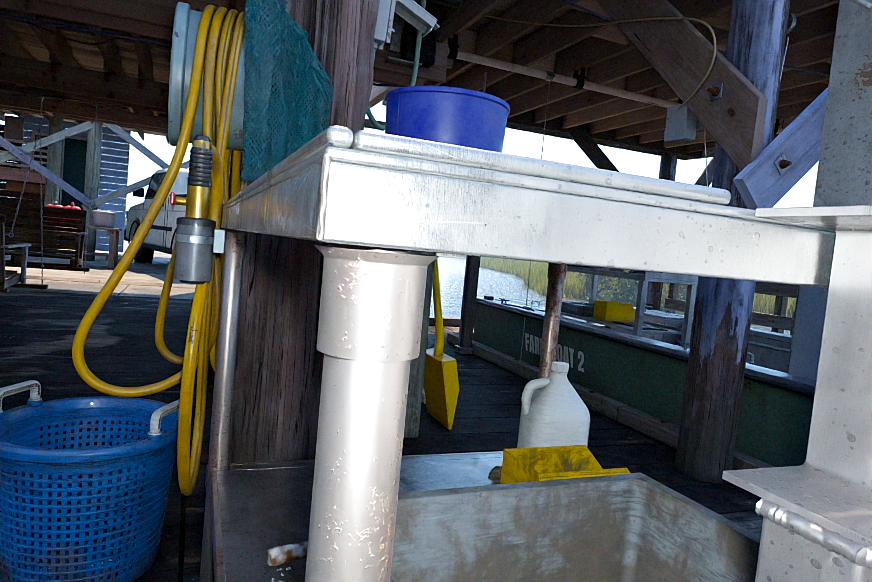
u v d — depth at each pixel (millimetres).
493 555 805
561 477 1167
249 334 1532
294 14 1454
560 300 1641
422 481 1393
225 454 1356
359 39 1498
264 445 1499
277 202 384
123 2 3237
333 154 249
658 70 2853
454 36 4450
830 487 327
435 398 3039
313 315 1480
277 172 400
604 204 300
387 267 273
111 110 7297
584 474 1190
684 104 2690
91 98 5453
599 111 6541
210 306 1331
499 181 278
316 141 268
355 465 281
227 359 1335
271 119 1398
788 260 350
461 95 1222
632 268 310
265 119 1367
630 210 306
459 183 270
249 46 1353
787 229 347
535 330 4610
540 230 288
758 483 323
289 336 1464
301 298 1467
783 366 4626
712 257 328
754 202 2323
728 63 2497
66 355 3708
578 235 296
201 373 1359
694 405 2574
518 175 281
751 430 2834
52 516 1316
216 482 1279
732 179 2488
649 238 312
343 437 281
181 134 1301
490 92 6435
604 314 4217
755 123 2332
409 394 2728
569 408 1407
